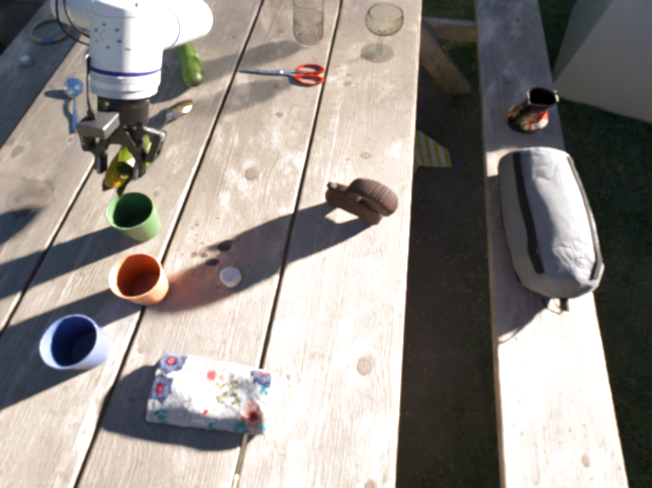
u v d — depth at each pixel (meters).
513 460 0.918
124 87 0.766
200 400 0.721
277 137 1.070
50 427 0.731
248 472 0.692
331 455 0.703
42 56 1.646
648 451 1.254
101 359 0.766
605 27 1.686
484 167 1.351
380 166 1.016
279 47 1.254
